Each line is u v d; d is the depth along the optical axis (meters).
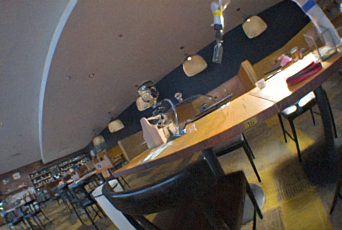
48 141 3.798
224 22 3.005
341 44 0.159
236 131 0.347
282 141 1.139
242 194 0.403
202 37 3.404
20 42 0.866
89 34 1.500
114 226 1.147
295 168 0.676
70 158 8.187
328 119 0.400
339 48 0.167
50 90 1.903
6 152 2.263
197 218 0.382
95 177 1.270
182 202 0.228
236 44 3.630
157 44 2.774
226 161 1.623
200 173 0.233
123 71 3.100
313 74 0.230
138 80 4.099
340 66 0.144
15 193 2.964
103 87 3.229
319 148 0.577
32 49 1.171
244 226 0.542
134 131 6.237
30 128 2.789
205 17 2.494
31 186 4.426
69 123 3.806
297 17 2.286
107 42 1.895
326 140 0.428
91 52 1.871
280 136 1.257
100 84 3.005
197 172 0.233
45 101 2.028
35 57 1.344
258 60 3.304
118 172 0.645
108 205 0.918
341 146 0.167
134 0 1.368
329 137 0.401
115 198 0.264
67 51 1.487
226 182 0.518
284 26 2.672
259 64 3.344
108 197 0.287
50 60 1.400
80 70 2.085
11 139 2.191
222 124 0.450
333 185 0.259
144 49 2.709
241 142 0.906
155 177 2.522
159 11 1.812
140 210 0.243
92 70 2.329
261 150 1.304
